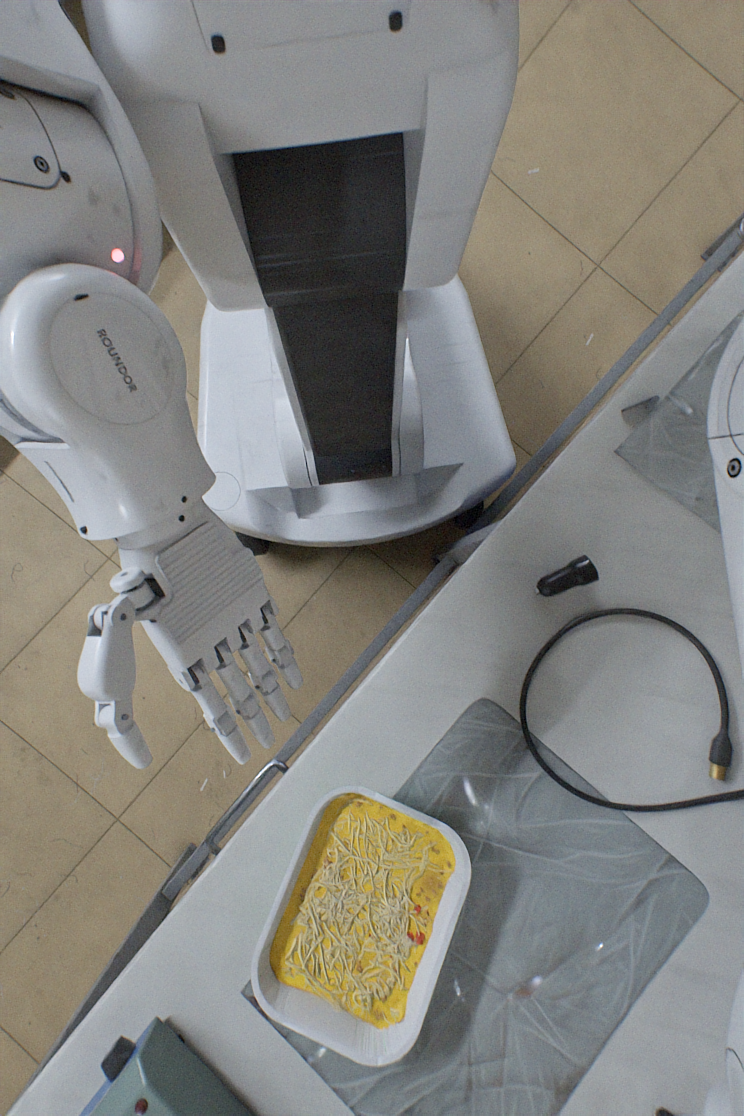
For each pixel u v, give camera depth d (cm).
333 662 137.7
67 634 138.1
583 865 57.4
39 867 136.3
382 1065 56.9
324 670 137.6
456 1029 57.0
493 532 58.8
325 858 55.1
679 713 57.9
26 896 136.1
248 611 39.6
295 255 44.4
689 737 57.8
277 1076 56.9
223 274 43.9
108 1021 57.1
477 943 57.2
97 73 28.4
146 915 110.9
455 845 54.0
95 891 136.1
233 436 101.5
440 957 53.3
